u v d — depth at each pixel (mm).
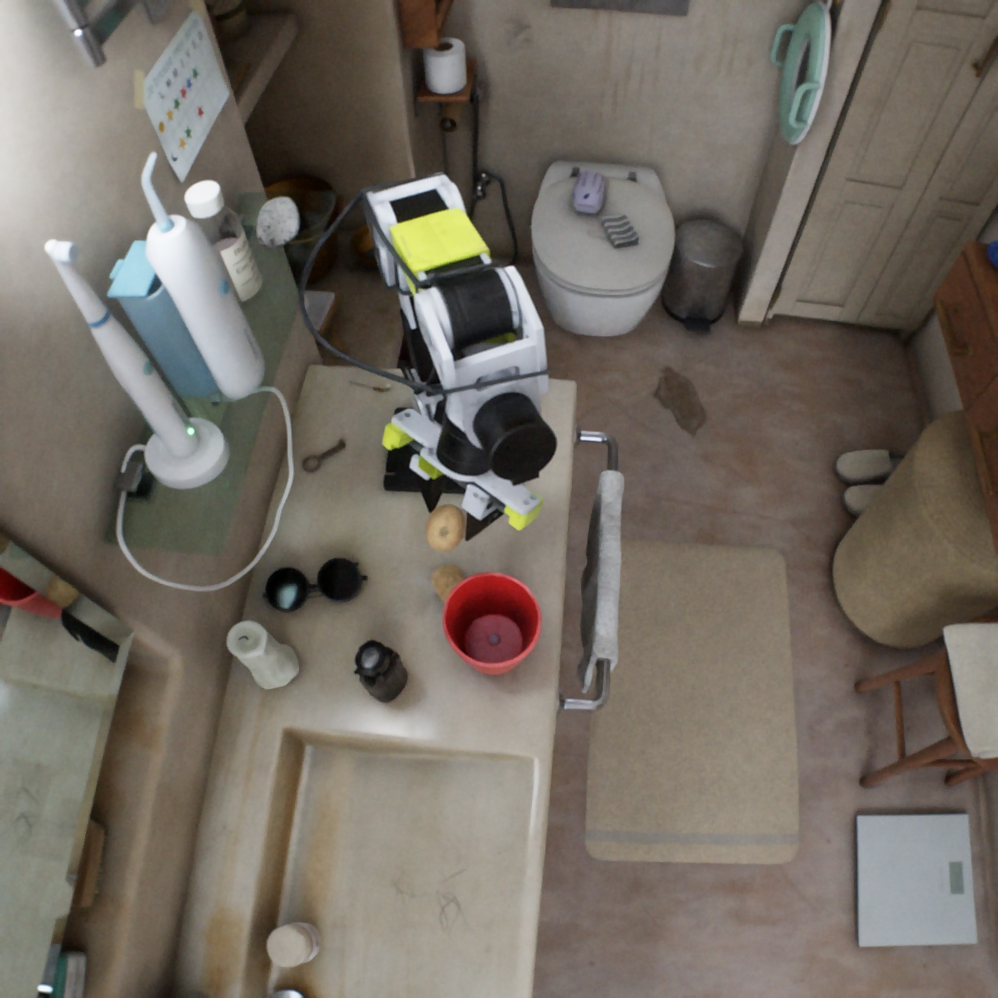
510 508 661
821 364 2139
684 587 1812
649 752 1629
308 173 1644
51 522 498
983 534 1261
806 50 1499
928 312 2016
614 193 1834
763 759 1611
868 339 2186
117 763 678
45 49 417
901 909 1418
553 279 1746
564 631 1775
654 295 1781
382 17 1274
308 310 1638
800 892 1474
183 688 733
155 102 559
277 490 969
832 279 1970
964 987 1352
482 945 729
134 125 537
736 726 1649
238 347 582
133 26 507
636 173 1950
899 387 2100
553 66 1709
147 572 590
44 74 420
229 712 832
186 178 638
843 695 1680
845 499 1900
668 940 1441
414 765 856
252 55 1186
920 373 2095
